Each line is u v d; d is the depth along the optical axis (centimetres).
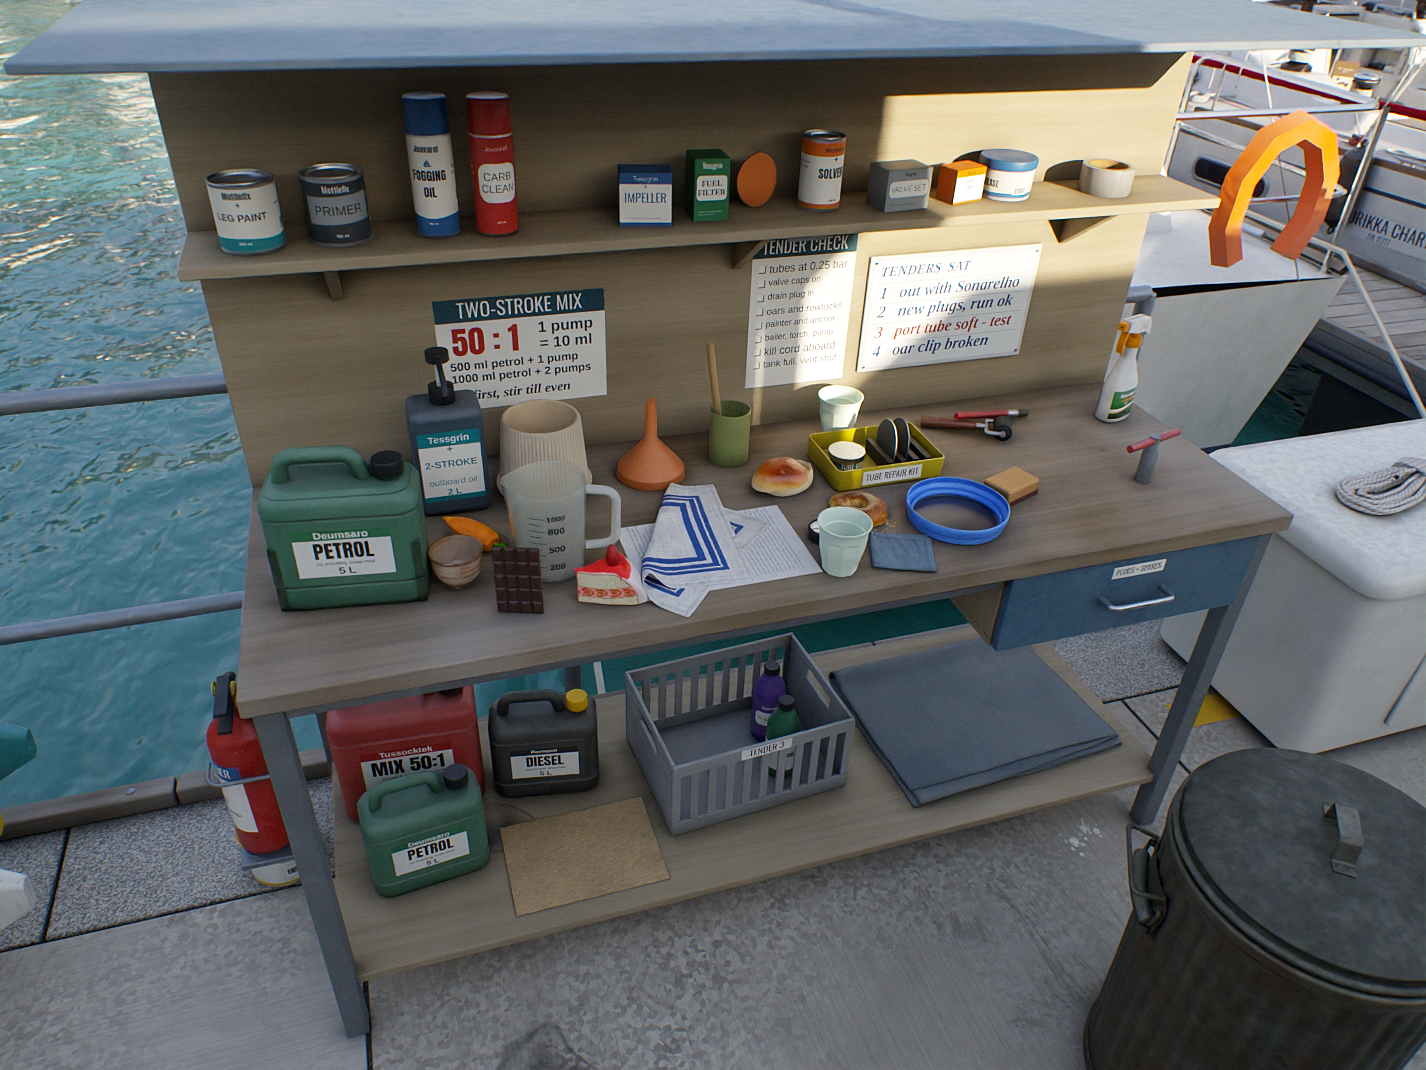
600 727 234.4
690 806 206.1
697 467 194.3
